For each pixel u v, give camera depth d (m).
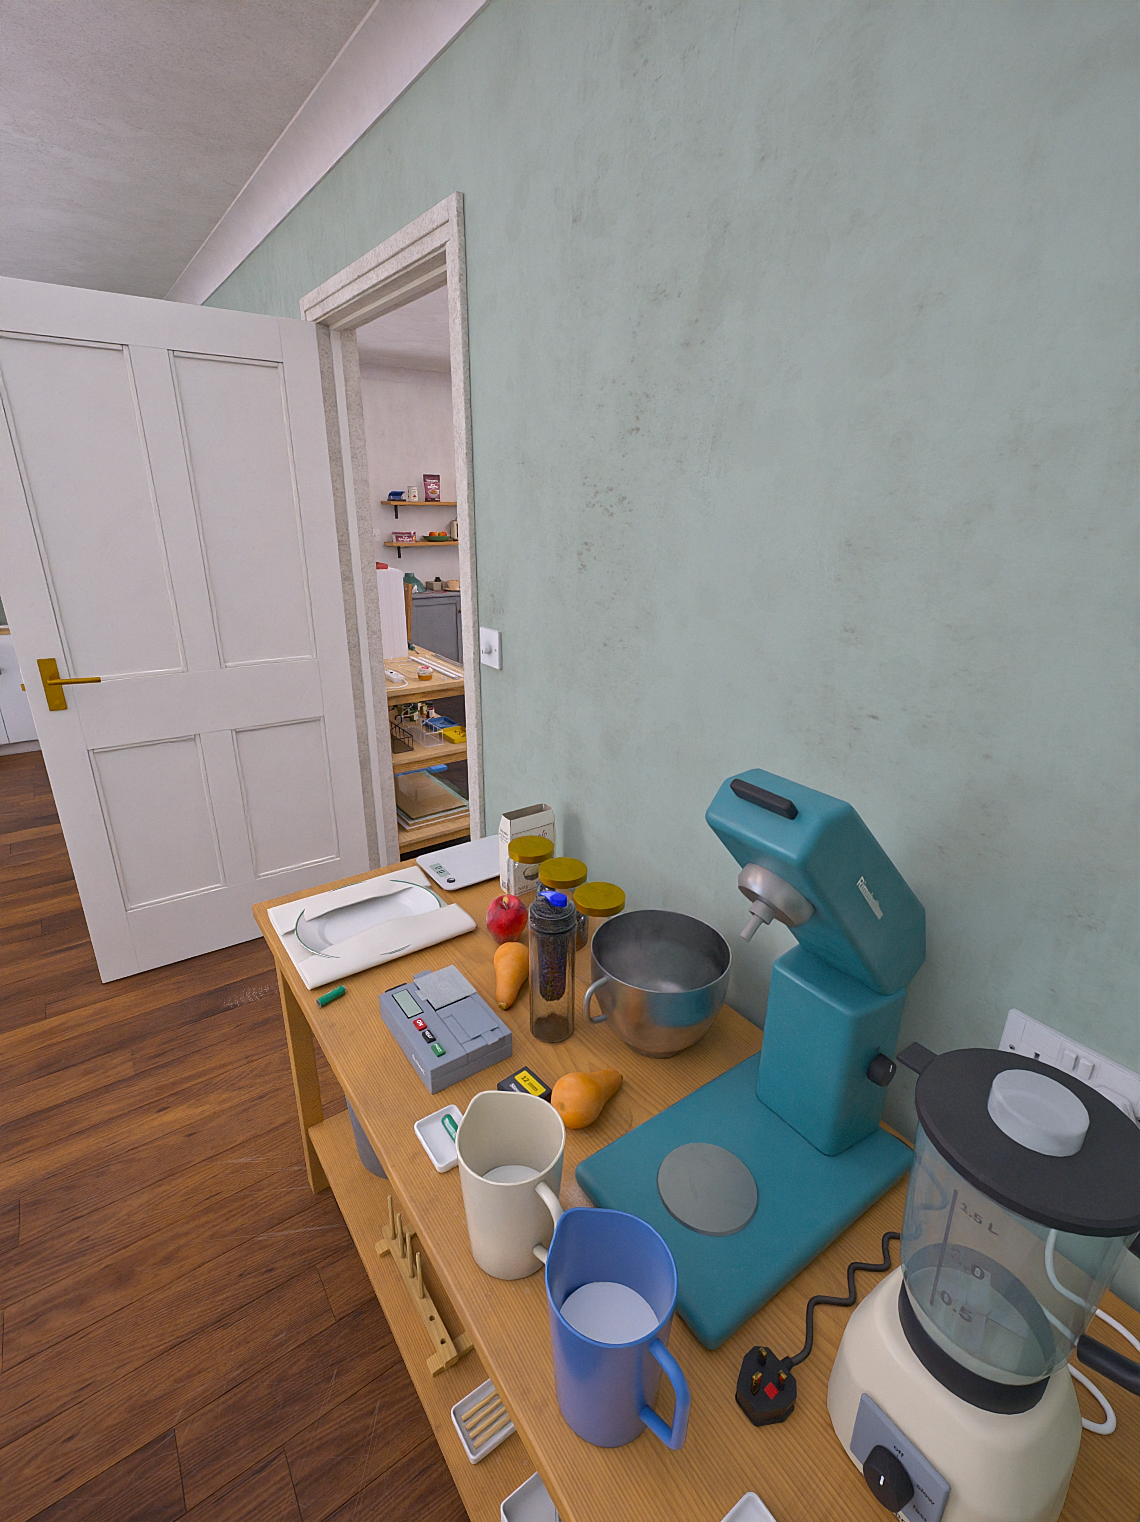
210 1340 1.373
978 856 0.808
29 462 1.865
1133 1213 0.446
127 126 1.837
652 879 1.312
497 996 1.144
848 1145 0.867
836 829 0.638
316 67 1.563
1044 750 0.731
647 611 1.182
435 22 1.325
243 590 2.229
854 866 0.677
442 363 5.033
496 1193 0.699
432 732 3.067
